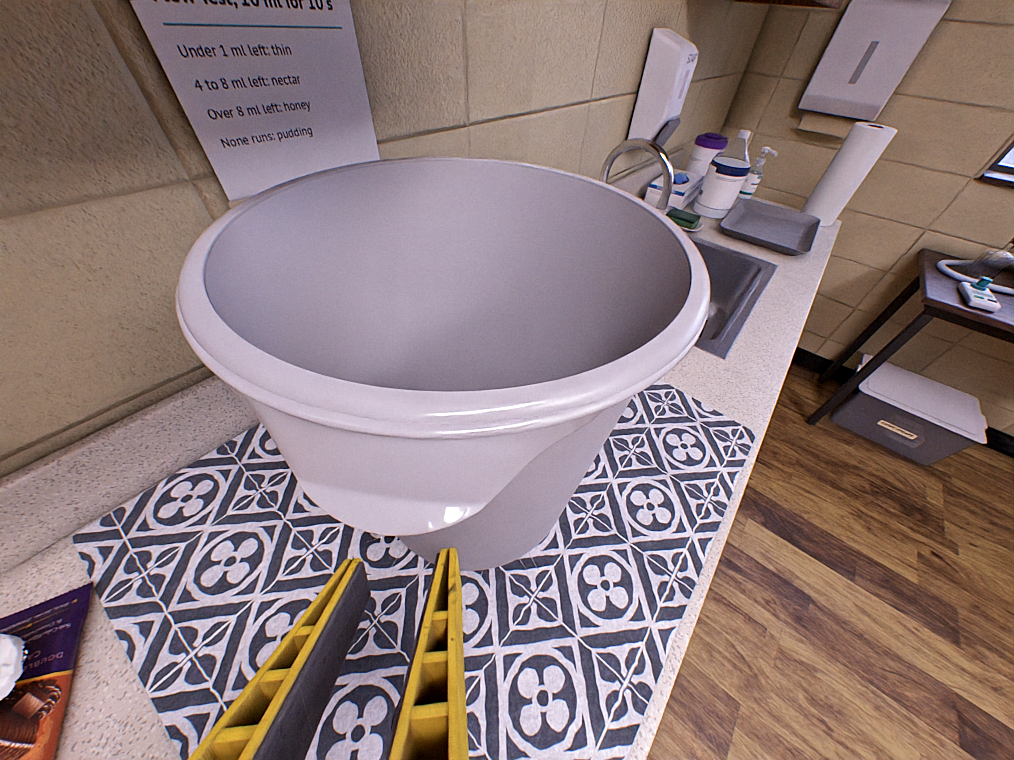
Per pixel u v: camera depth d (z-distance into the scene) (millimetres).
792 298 896
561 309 415
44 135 289
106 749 307
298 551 421
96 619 368
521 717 336
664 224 270
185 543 419
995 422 1725
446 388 531
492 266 418
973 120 1313
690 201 1315
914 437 1637
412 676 63
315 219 299
